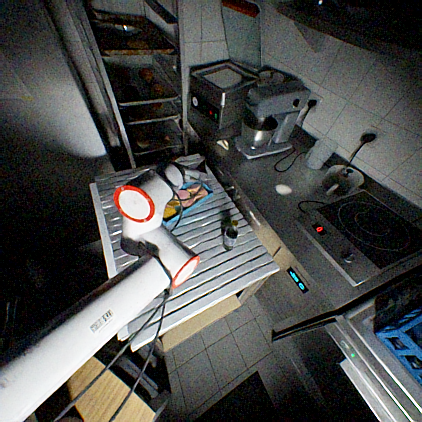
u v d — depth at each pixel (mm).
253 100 1113
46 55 835
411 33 808
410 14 914
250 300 1623
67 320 296
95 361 723
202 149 2335
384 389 746
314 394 1166
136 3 1324
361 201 1024
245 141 1299
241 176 1216
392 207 1116
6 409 248
